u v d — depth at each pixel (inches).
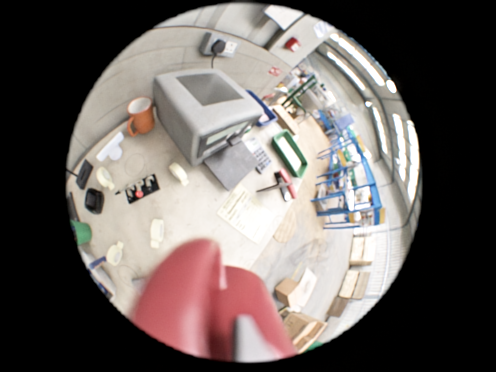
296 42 8.91
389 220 127.92
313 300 62.79
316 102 36.99
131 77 4.02
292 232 32.37
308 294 58.32
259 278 2.49
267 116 22.34
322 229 89.35
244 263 11.86
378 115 160.01
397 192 131.96
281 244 58.78
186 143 8.20
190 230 10.13
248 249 12.68
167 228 8.98
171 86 5.86
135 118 6.66
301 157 23.32
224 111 7.83
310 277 65.53
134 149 8.54
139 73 4.48
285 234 30.62
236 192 13.85
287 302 38.43
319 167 117.33
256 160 15.18
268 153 19.02
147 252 7.03
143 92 7.32
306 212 79.08
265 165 16.95
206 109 7.02
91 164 4.32
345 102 294.12
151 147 9.77
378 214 44.03
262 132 19.91
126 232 6.34
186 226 10.04
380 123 172.59
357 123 306.22
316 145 135.16
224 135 9.20
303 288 57.22
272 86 29.98
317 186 100.71
